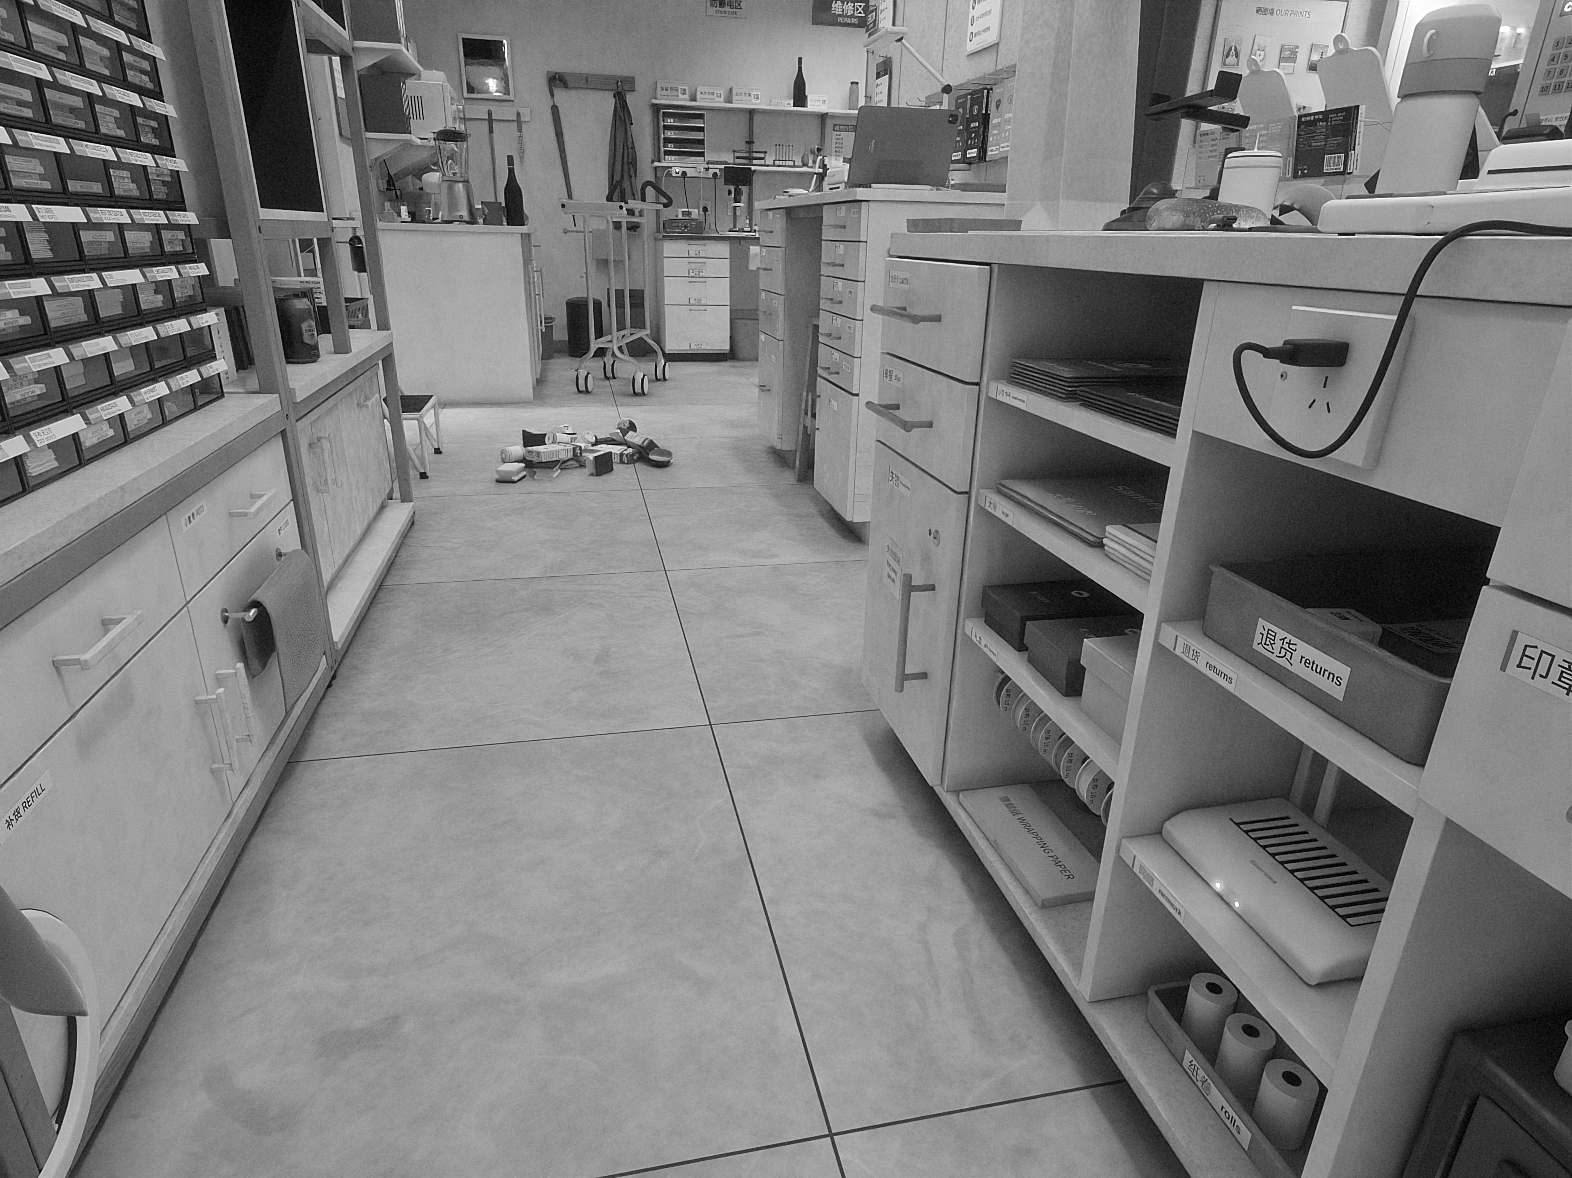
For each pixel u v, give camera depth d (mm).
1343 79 1114
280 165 1820
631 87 5906
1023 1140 879
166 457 1083
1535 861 454
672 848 1281
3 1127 725
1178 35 2091
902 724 1365
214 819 1166
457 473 3201
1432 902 543
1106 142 1201
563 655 1854
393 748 1511
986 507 1088
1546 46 3012
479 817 1339
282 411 1508
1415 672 552
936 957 1099
